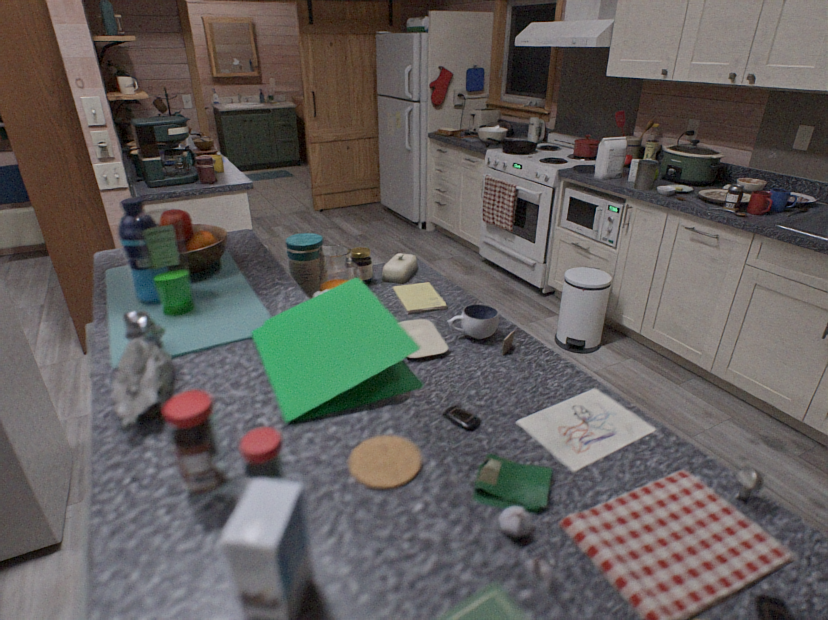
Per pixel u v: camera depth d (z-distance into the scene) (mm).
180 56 4467
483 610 534
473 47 4458
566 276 2994
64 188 2658
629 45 2980
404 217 5262
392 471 705
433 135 4506
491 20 4436
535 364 1306
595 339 3064
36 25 2356
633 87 3397
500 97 4684
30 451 1787
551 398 1182
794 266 2241
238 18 6747
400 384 892
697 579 777
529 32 3535
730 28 2487
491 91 4651
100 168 2354
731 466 2245
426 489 685
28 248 4508
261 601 491
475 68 4514
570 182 3356
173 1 4289
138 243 1077
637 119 3429
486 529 629
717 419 2523
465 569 581
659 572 790
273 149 7275
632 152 3346
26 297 3718
